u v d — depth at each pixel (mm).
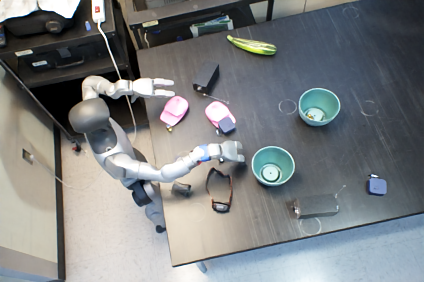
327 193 1446
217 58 1781
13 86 2170
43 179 2284
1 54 1730
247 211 1442
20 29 1700
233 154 1390
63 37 1745
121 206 2444
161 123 1651
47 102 2273
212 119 1591
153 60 1810
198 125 1630
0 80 2031
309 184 1468
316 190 1455
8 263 1710
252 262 2218
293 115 1609
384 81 1641
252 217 1430
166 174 1333
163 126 1644
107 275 2261
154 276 2233
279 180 1481
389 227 2238
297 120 1597
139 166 1337
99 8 1757
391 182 1443
